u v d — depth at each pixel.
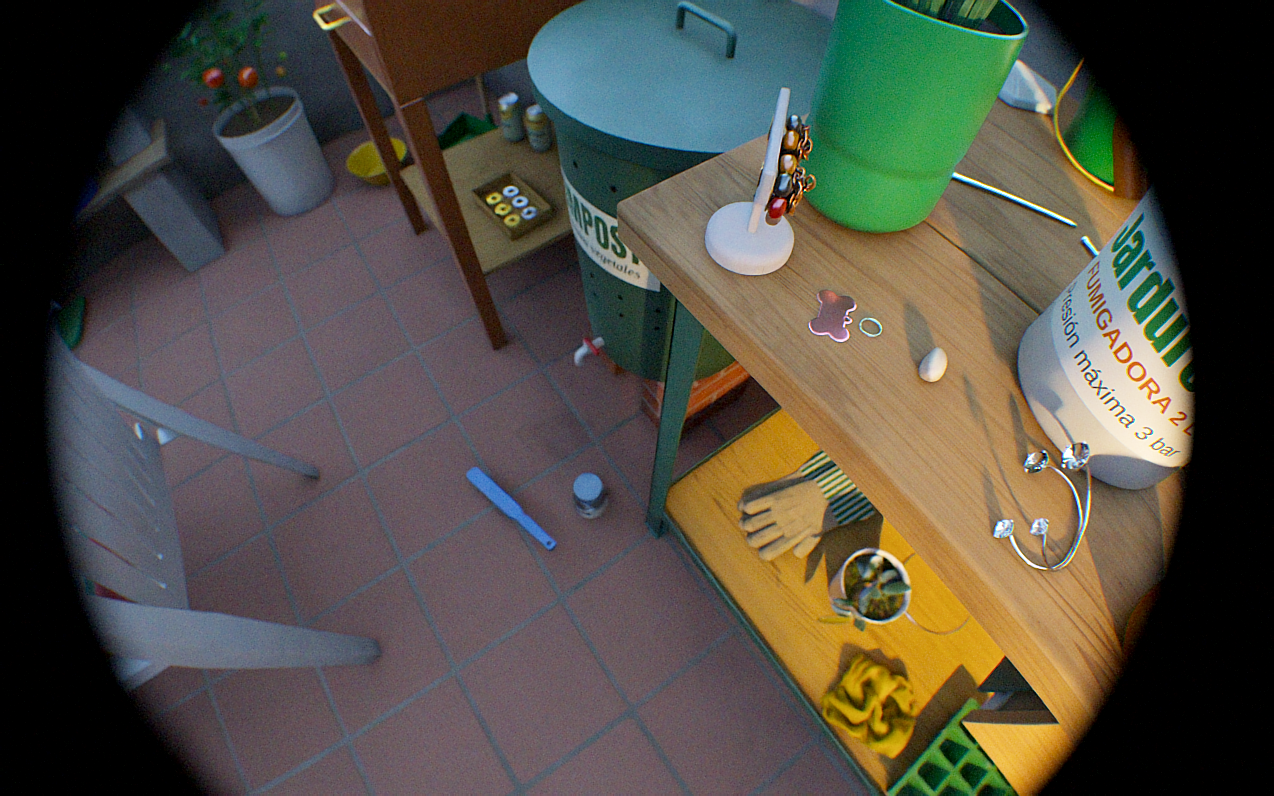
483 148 1.433
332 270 1.531
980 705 0.776
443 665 0.995
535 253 1.544
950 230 0.353
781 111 0.275
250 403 1.303
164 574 0.645
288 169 1.518
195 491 1.180
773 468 1.001
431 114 1.938
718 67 0.583
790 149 0.285
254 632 0.714
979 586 0.240
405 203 1.484
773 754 0.906
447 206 0.950
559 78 0.584
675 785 0.886
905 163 0.286
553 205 1.304
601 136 0.541
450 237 1.008
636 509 1.150
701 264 0.338
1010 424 0.276
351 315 1.440
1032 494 0.255
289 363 1.363
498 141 1.448
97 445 0.548
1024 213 0.364
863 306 0.319
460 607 1.052
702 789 0.881
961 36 0.217
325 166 1.661
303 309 1.457
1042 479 0.259
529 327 1.406
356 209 1.668
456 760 0.908
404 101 0.754
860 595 0.768
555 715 0.949
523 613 1.045
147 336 1.429
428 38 0.702
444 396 1.304
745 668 0.985
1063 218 0.357
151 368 1.369
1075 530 0.244
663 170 0.560
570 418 1.266
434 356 1.364
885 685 0.773
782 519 0.924
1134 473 0.232
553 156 1.405
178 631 0.580
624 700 0.963
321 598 1.058
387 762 0.903
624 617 1.038
